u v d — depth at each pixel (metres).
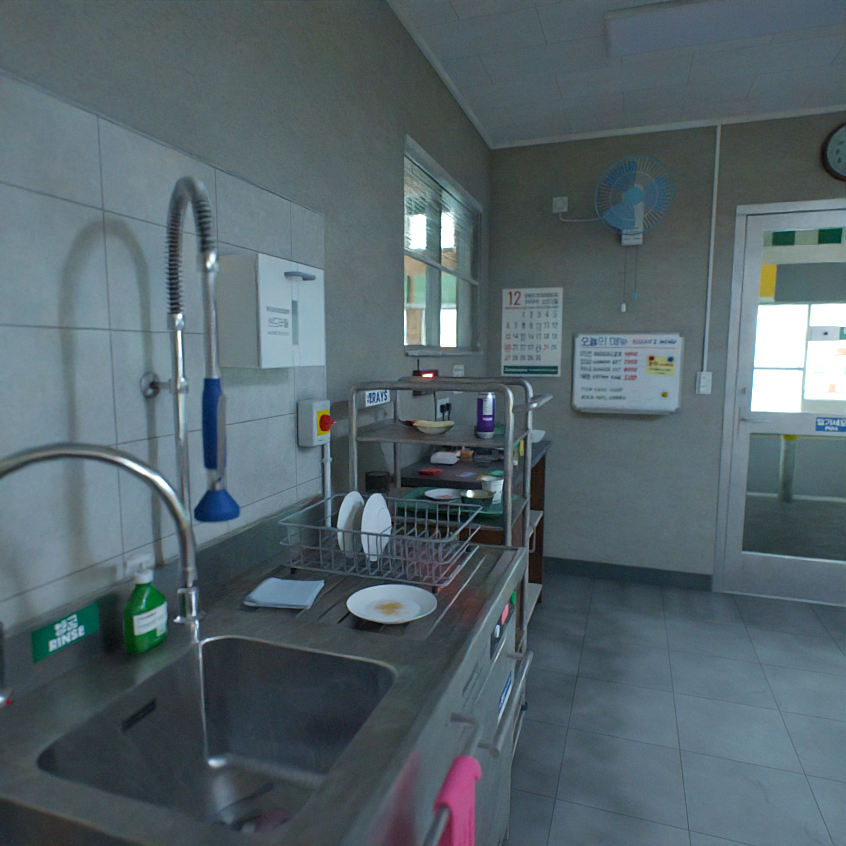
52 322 0.999
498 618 1.350
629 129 3.548
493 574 1.496
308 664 1.120
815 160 3.289
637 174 3.582
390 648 1.121
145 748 1.013
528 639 3.076
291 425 1.716
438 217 3.089
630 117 3.393
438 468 2.492
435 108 2.800
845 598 3.490
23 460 0.788
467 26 2.453
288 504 1.718
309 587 1.399
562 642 3.046
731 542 3.653
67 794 0.749
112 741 0.949
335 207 1.925
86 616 1.069
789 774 2.096
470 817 0.902
